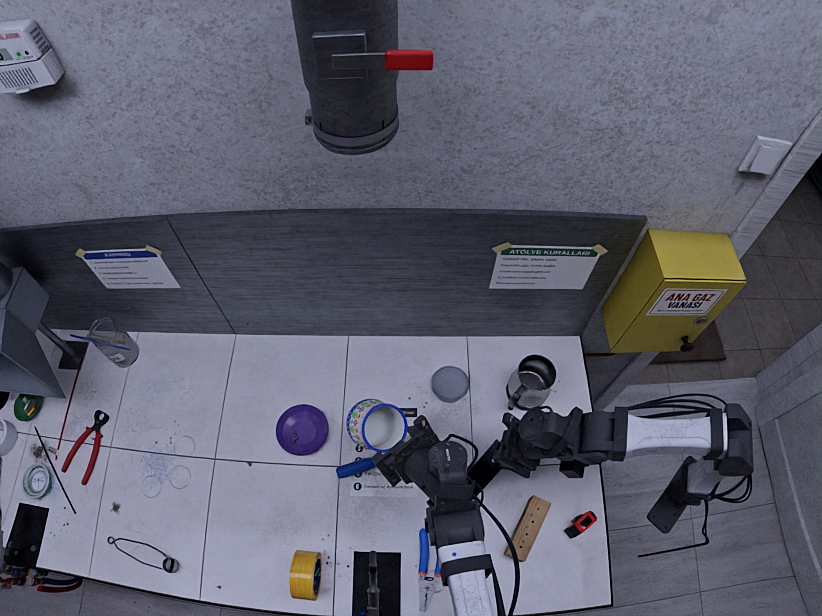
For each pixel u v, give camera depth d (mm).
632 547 1607
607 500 1714
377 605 818
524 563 934
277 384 1160
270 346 1215
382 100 505
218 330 1215
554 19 535
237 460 1060
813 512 1438
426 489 732
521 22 543
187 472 1038
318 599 898
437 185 801
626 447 701
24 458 1027
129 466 1038
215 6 516
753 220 814
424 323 1169
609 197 810
